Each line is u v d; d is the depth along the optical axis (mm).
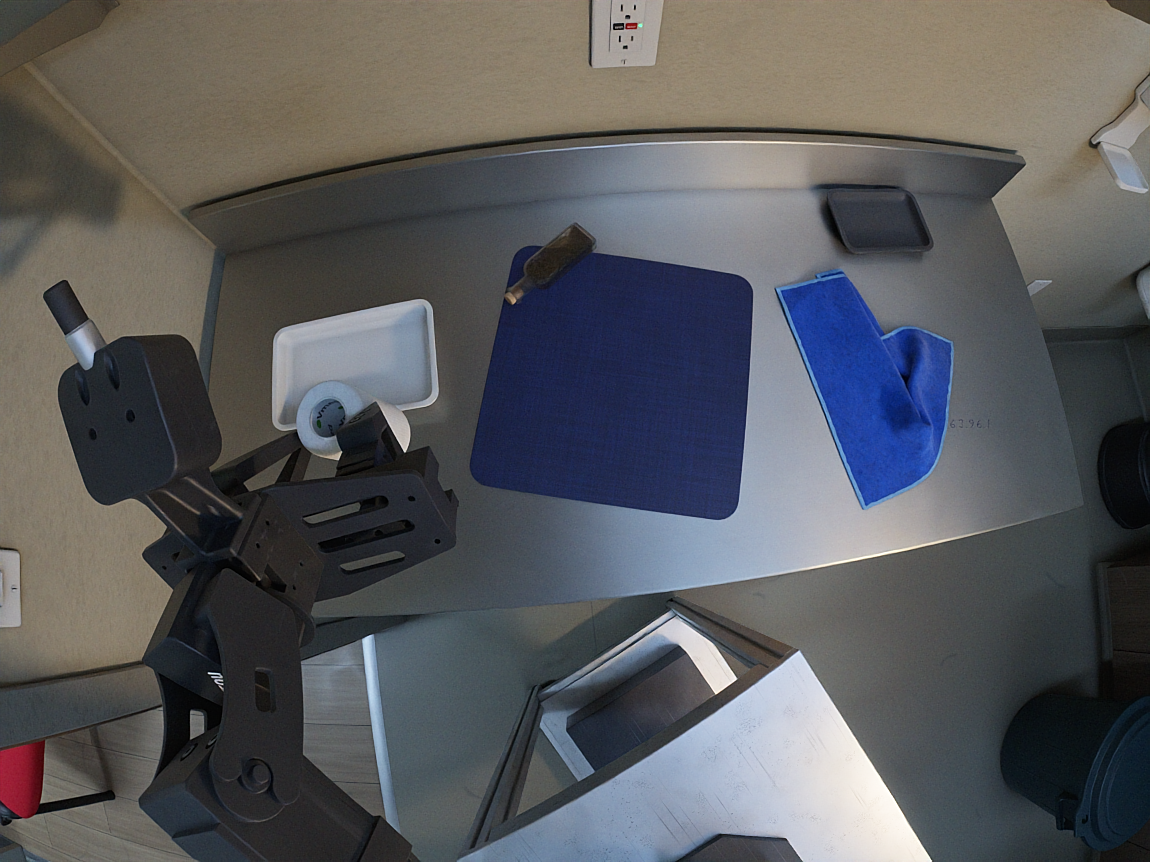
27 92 314
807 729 545
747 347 646
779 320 657
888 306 663
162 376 133
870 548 591
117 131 441
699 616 1057
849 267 676
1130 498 1337
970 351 649
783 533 596
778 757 538
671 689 1134
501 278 671
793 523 599
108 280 481
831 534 595
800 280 670
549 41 472
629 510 604
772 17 448
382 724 1336
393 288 670
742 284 666
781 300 660
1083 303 1241
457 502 231
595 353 645
